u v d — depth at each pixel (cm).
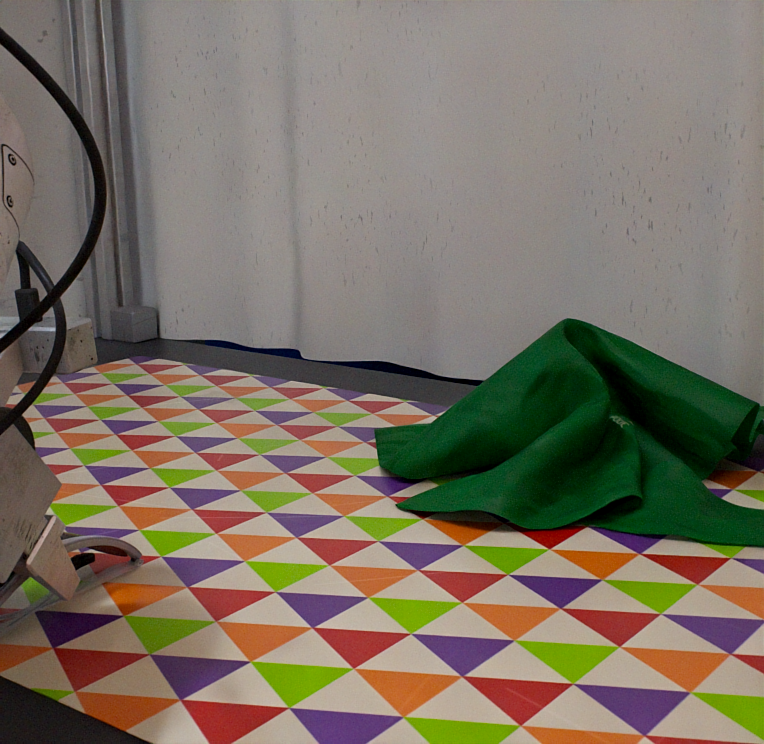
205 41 130.8
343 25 118.6
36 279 140.7
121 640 63.7
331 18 118.6
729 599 66.5
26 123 136.3
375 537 77.1
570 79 106.3
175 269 138.4
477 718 54.9
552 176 109.6
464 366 117.5
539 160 109.7
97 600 68.8
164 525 80.3
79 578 72.0
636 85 100.8
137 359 130.0
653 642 61.7
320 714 55.6
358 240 123.6
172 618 66.2
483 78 110.2
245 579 71.1
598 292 107.0
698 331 102.3
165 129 134.9
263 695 57.5
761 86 94.1
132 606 67.9
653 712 54.9
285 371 123.0
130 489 87.8
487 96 110.3
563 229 110.1
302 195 124.5
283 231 130.7
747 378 99.6
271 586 70.0
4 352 64.0
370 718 55.1
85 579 71.8
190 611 67.0
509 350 114.8
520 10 107.2
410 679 58.6
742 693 56.4
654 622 63.9
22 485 61.1
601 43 102.3
